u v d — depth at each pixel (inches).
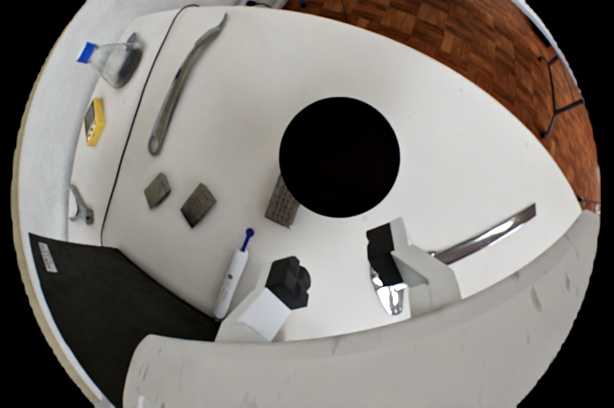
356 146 6.31
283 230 10.71
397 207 9.54
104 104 14.26
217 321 11.37
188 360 2.46
